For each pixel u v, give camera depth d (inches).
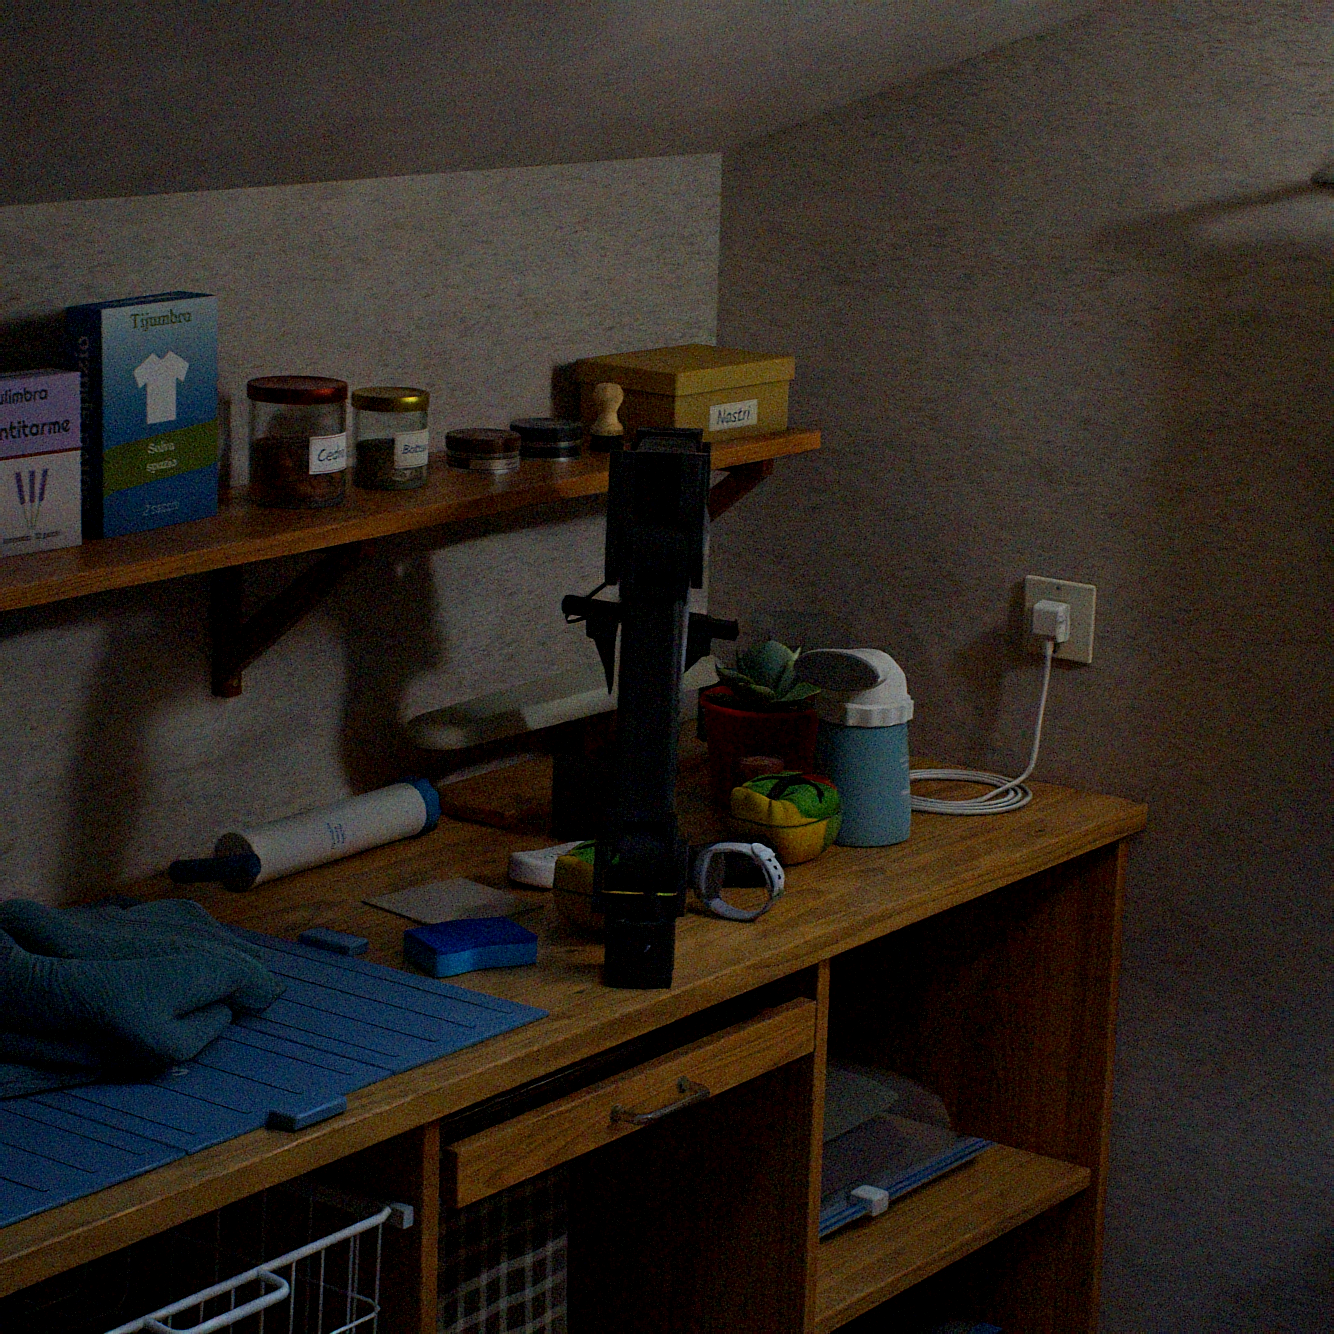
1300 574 136.19
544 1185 123.25
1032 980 145.80
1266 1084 140.91
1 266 116.88
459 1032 110.58
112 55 97.49
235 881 125.90
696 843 133.92
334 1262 110.59
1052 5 133.47
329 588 124.49
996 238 141.99
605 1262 133.09
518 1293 123.08
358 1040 109.54
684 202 147.89
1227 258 135.84
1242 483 137.07
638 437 125.27
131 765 125.81
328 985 114.73
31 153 108.62
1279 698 137.65
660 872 115.90
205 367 120.00
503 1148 110.22
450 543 138.68
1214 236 136.02
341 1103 103.24
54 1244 93.49
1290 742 137.68
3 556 113.24
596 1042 112.65
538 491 129.96
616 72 122.37
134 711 125.49
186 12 94.54
